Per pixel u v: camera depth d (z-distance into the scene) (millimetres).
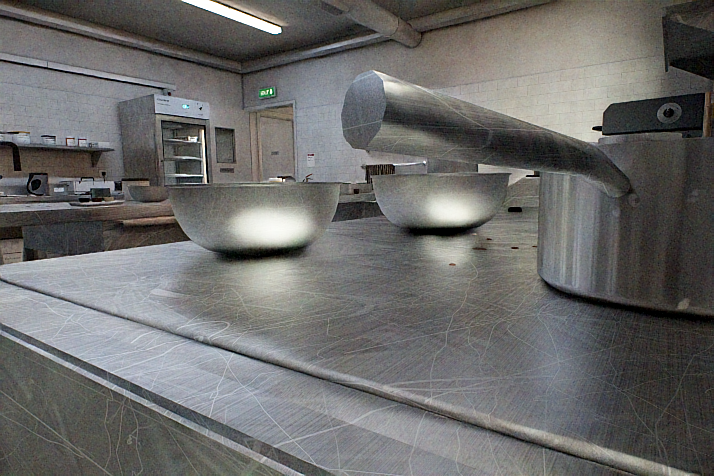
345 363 159
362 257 387
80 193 4426
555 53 4246
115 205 1637
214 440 119
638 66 3879
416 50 5055
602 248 222
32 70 4532
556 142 169
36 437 193
